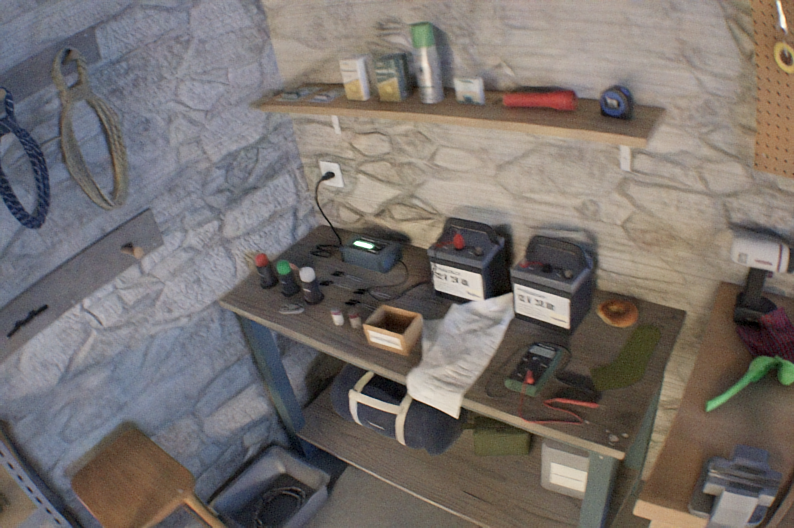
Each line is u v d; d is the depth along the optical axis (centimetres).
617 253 144.3
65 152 126.0
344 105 150.0
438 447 184.2
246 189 184.6
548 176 145.5
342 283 177.9
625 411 116.5
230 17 163.8
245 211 186.2
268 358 192.0
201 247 175.0
